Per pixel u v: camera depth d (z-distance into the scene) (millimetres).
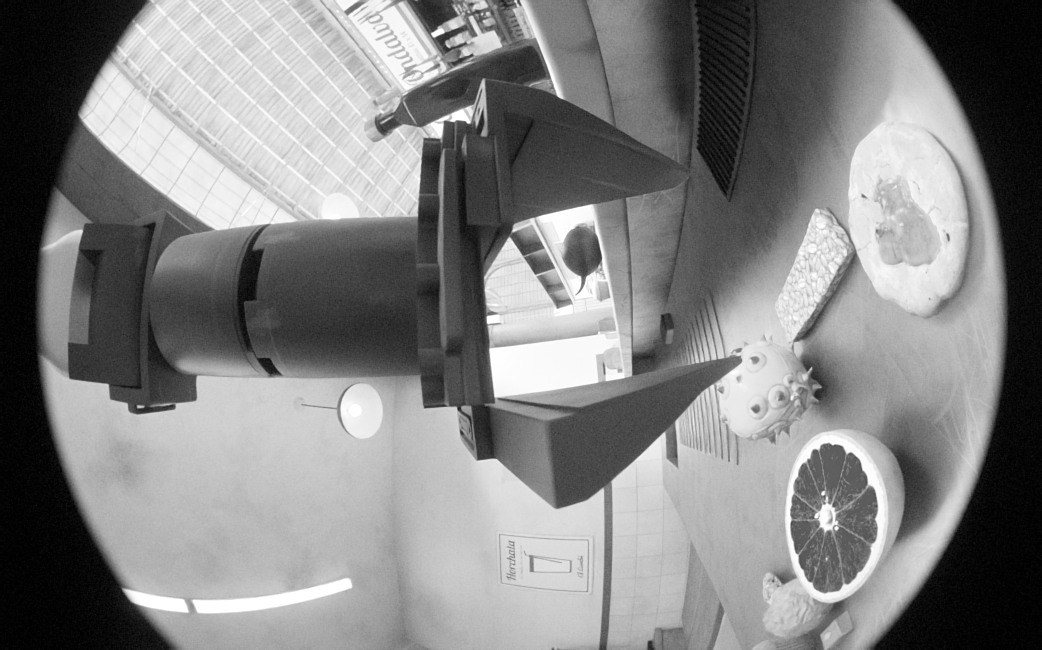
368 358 80
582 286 566
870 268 79
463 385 61
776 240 209
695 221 458
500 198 67
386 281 75
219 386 910
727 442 390
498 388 1912
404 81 2880
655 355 1459
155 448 462
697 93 272
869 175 63
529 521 1519
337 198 2549
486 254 81
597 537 1355
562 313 11640
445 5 2400
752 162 212
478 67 209
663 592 1063
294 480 1183
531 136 84
